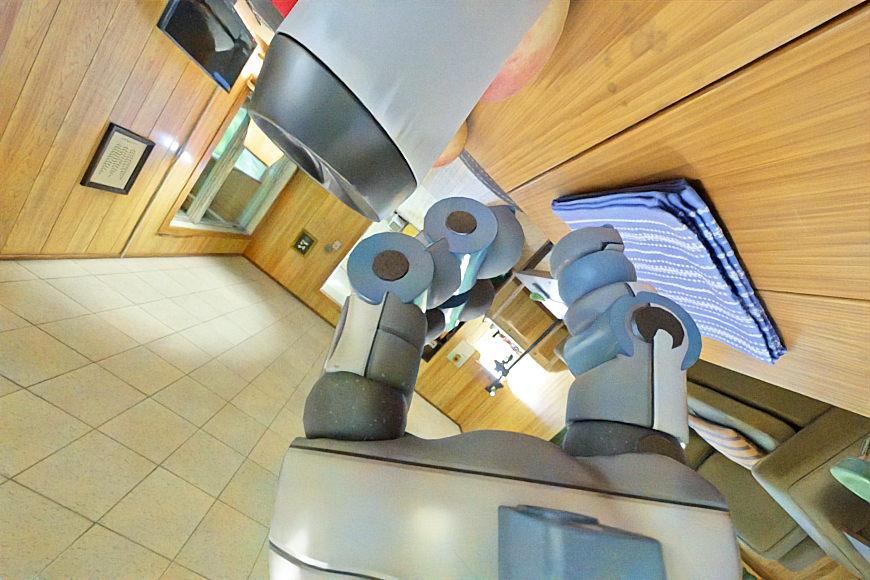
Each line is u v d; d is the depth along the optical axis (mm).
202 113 2042
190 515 1311
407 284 75
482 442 64
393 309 71
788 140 161
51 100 1345
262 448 1861
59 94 1354
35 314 1518
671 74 176
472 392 4918
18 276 1612
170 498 1308
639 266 343
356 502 54
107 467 1237
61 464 1144
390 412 65
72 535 1022
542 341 4596
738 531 1656
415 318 74
